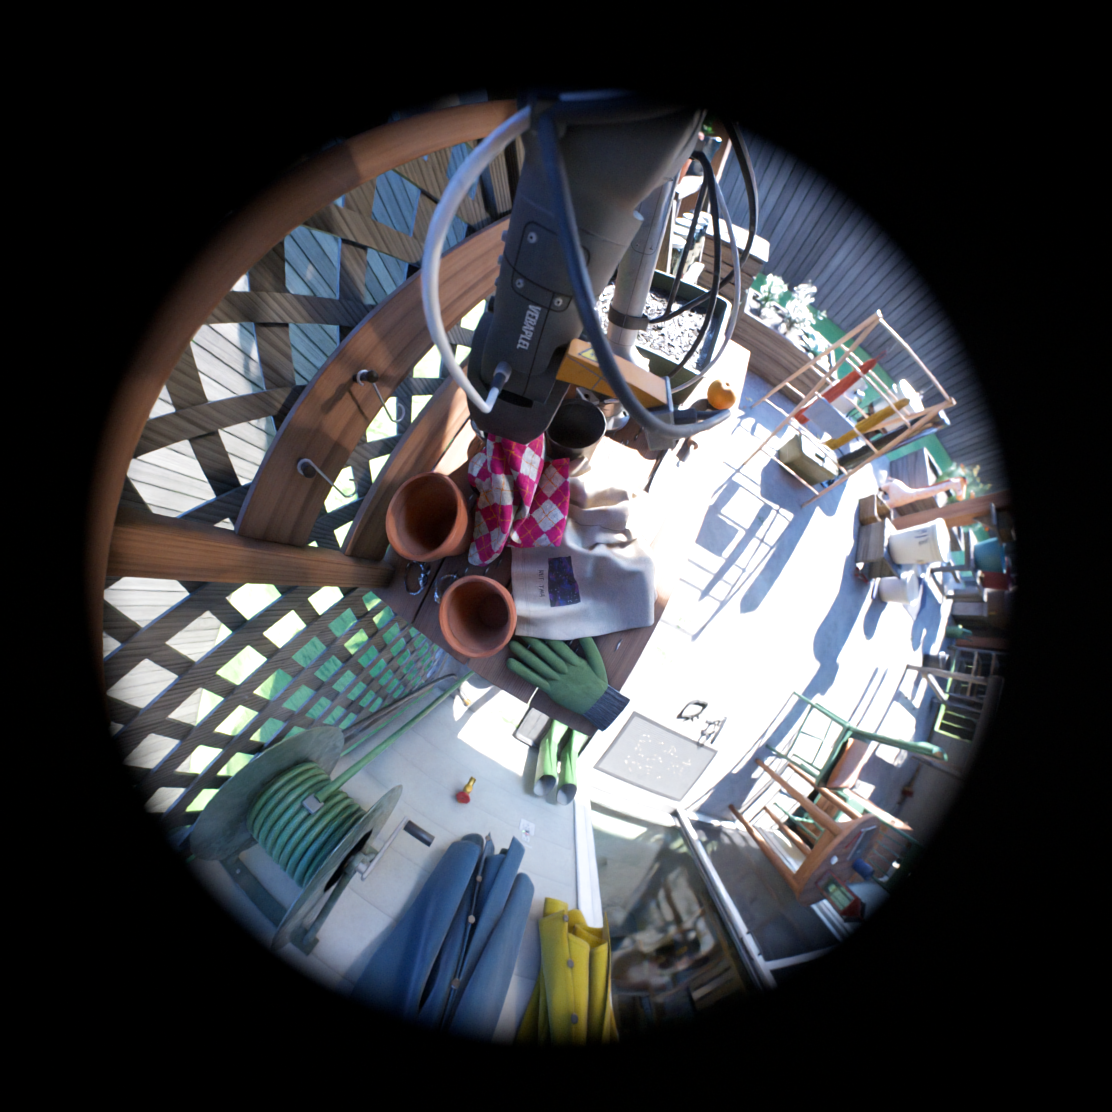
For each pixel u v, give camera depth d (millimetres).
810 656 1105
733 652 1159
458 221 1214
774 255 1250
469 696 1223
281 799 193
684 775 1087
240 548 133
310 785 248
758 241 642
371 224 101
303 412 154
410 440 315
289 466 168
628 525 359
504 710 1205
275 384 138
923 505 858
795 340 996
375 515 325
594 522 366
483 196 152
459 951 161
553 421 348
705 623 1190
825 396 709
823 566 1160
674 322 364
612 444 404
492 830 579
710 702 1137
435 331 64
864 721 974
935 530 534
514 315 98
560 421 359
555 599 379
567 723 359
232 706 184
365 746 618
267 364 120
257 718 232
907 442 550
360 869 204
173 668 103
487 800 699
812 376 1018
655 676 1179
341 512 307
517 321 101
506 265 75
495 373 130
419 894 271
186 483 699
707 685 1151
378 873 286
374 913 197
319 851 170
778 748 1051
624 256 149
